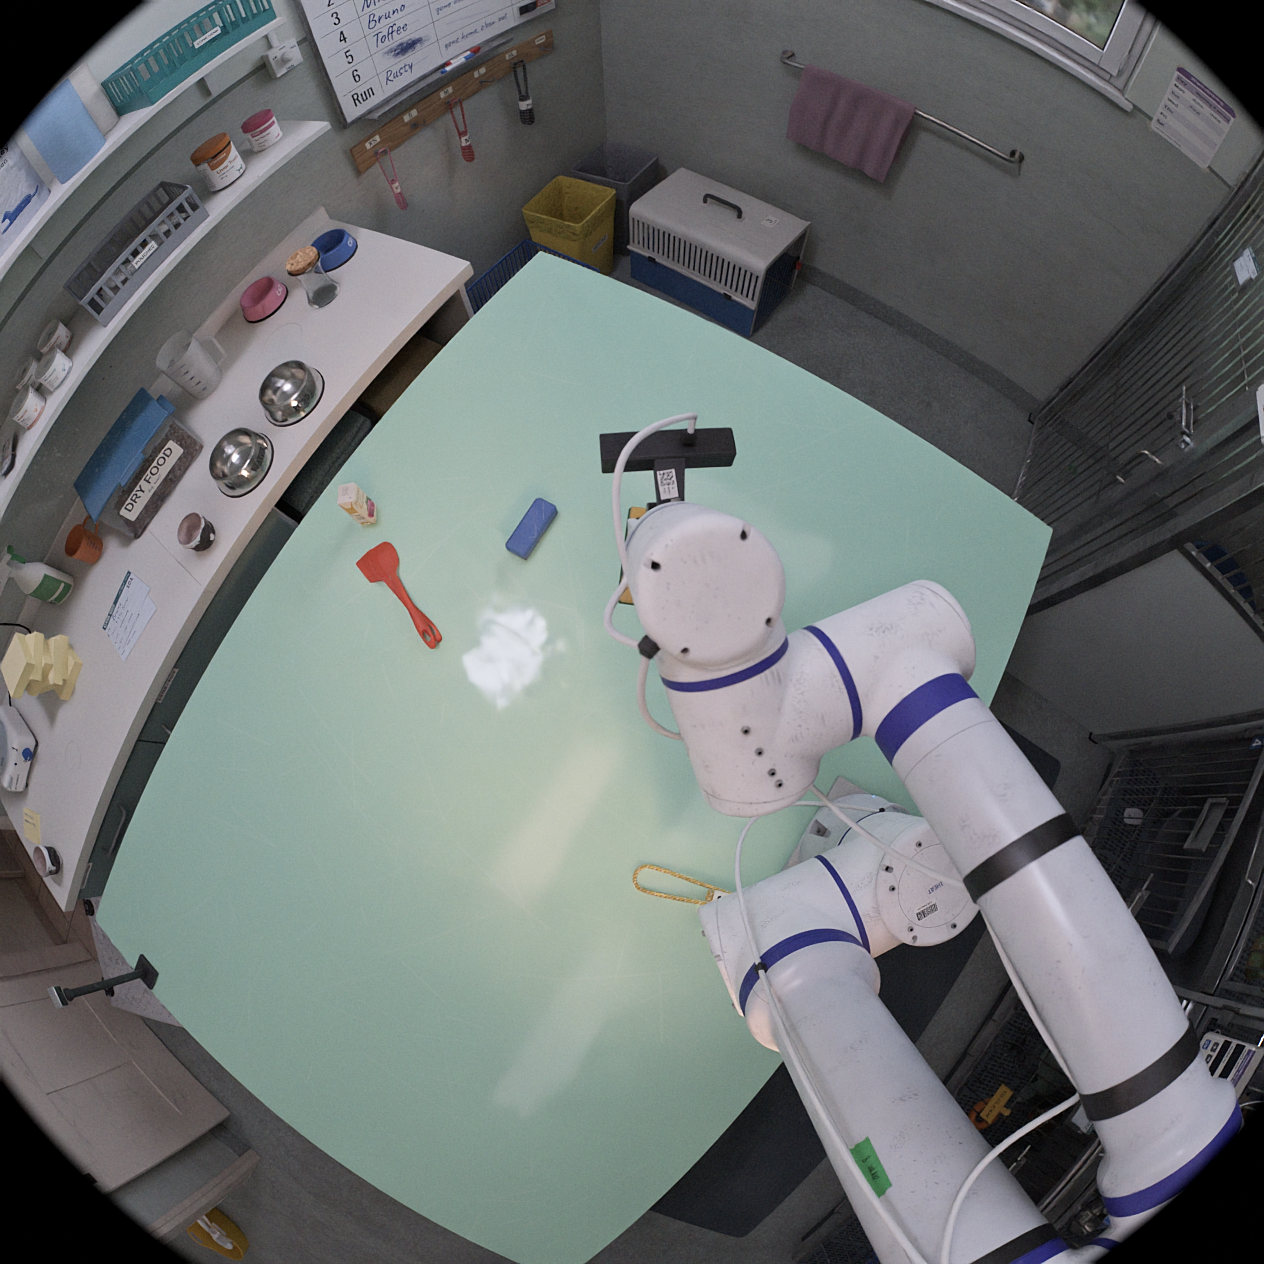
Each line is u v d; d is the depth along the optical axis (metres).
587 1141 0.757
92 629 0.945
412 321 1.107
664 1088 0.786
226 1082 1.425
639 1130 0.763
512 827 0.901
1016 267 1.551
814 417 1.076
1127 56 0.609
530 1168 0.738
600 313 1.143
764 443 1.062
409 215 1.469
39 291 0.604
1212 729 1.162
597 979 0.839
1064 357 1.725
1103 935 0.241
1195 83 0.475
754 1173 1.387
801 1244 1.197
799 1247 1.188
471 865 0.885
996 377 2.032
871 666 0.410
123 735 0.890
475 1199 0.712
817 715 0.406
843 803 0.859
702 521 0.356
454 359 1.120
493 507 1.035
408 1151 0.738
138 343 0.939
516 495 1.040
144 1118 0.991
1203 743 1.185
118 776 0.899
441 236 1.649
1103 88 0.743
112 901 0.838
